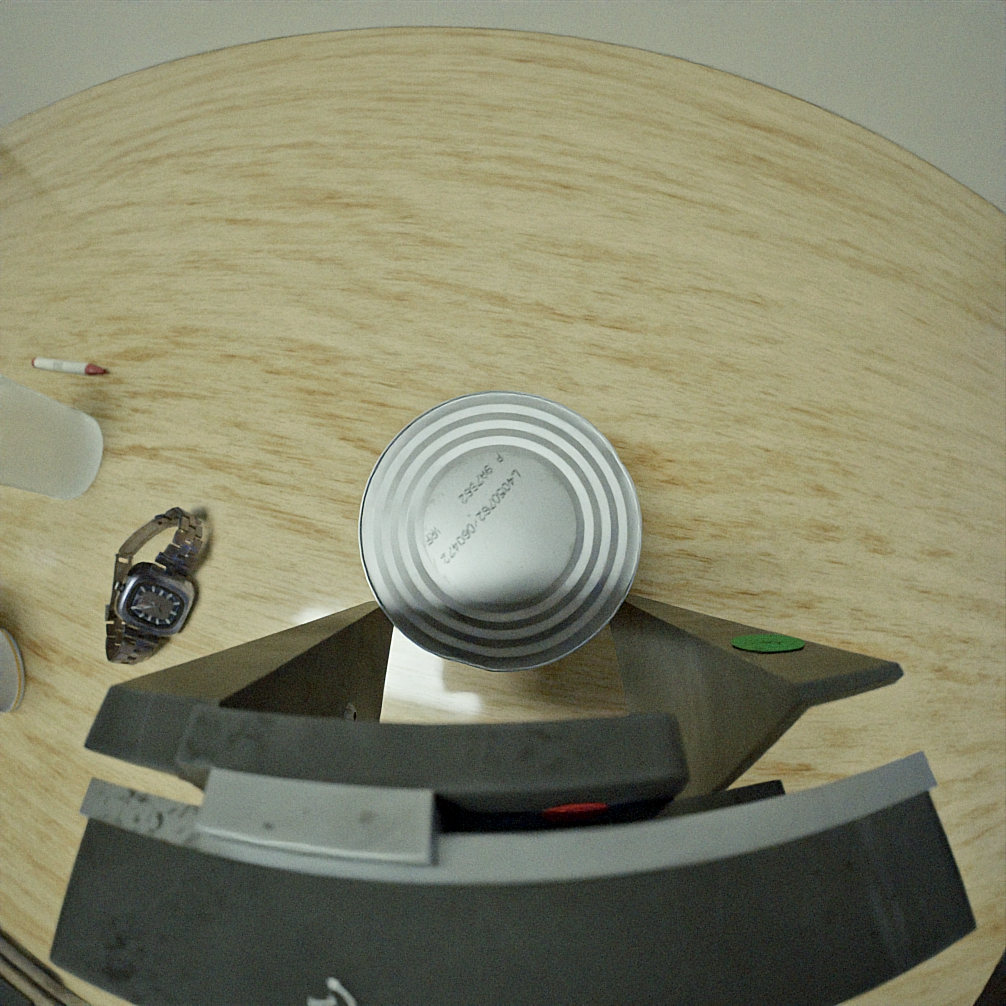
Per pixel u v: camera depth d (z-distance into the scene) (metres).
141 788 0.200
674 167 0.264
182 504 0.227
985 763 0.194
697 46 0.272
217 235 0.257
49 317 0.252
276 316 0.245
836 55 0.227
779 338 0.242
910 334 0.244
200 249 0.256
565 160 0.263
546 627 0.119
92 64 0.281
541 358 0.239
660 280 0.247
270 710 0.060
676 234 0.253
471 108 0.274
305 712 0.072
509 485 0.125
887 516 0.224
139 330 0.246
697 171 0.263
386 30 0.299
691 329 0.242
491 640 0.118
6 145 0.310
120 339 0.246
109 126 0.292
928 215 0.266
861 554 0.221
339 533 0.224
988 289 0.255
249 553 0.223
